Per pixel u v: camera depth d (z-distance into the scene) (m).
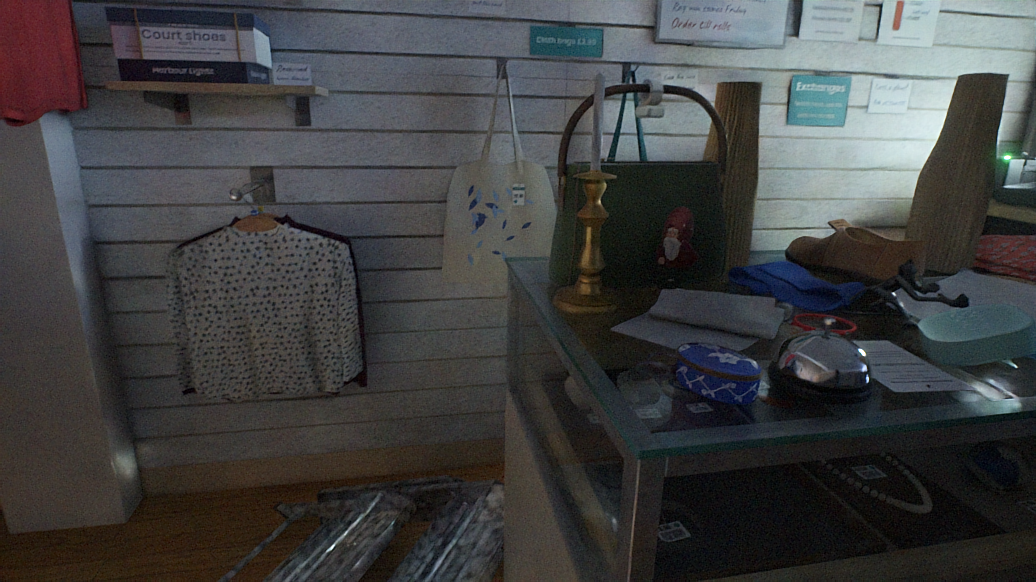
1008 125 1.964
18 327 1.430
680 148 1.759
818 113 1.807
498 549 1.131
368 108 1.556
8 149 1.317
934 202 0.888
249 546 1.555
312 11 1.474
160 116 1.465
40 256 1.394
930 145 1.926
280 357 1.557
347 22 1.487
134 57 1.235
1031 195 1.640
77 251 1.447
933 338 0.549
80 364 1.484
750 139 0.848
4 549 1.518
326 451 1.820
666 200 0.772
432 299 1.757
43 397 1.490
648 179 0.765
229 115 1.495
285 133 1.534
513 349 0.953
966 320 0.561
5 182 1.334
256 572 1.467
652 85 0.736
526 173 1.640
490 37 1.564
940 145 0.880
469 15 1.538
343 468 1.842
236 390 1.570
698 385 0.478
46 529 1.592
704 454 0.419
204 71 1.272
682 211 0.711
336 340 1.570
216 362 1.538
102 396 1.537
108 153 1.466
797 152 1.839
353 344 1.596
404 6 1.502
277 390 1.585
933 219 0.891
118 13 1.204
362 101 1.548
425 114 1.589
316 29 1.477
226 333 1.521
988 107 0.830
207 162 1.517
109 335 1.586
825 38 1.741
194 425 1.714
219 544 1.560
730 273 0.835
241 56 1.281
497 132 1.652
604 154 1.719
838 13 1.726
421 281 1.722
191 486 1.761
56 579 1.425
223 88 1.273
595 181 0.660
